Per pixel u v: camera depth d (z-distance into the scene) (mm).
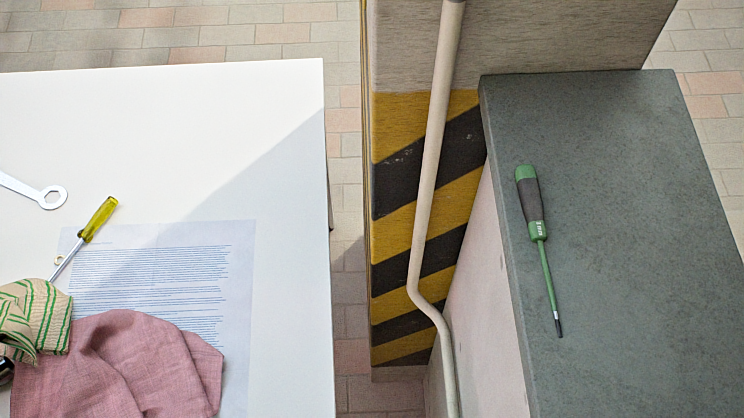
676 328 526
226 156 1226
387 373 1649
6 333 985
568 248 561
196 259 1122
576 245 562
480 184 830
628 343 520
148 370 1007
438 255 1037
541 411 494
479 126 736
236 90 1304
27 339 1001
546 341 520
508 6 579
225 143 1241
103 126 1259
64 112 1276
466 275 965
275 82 1314
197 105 1285
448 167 809
